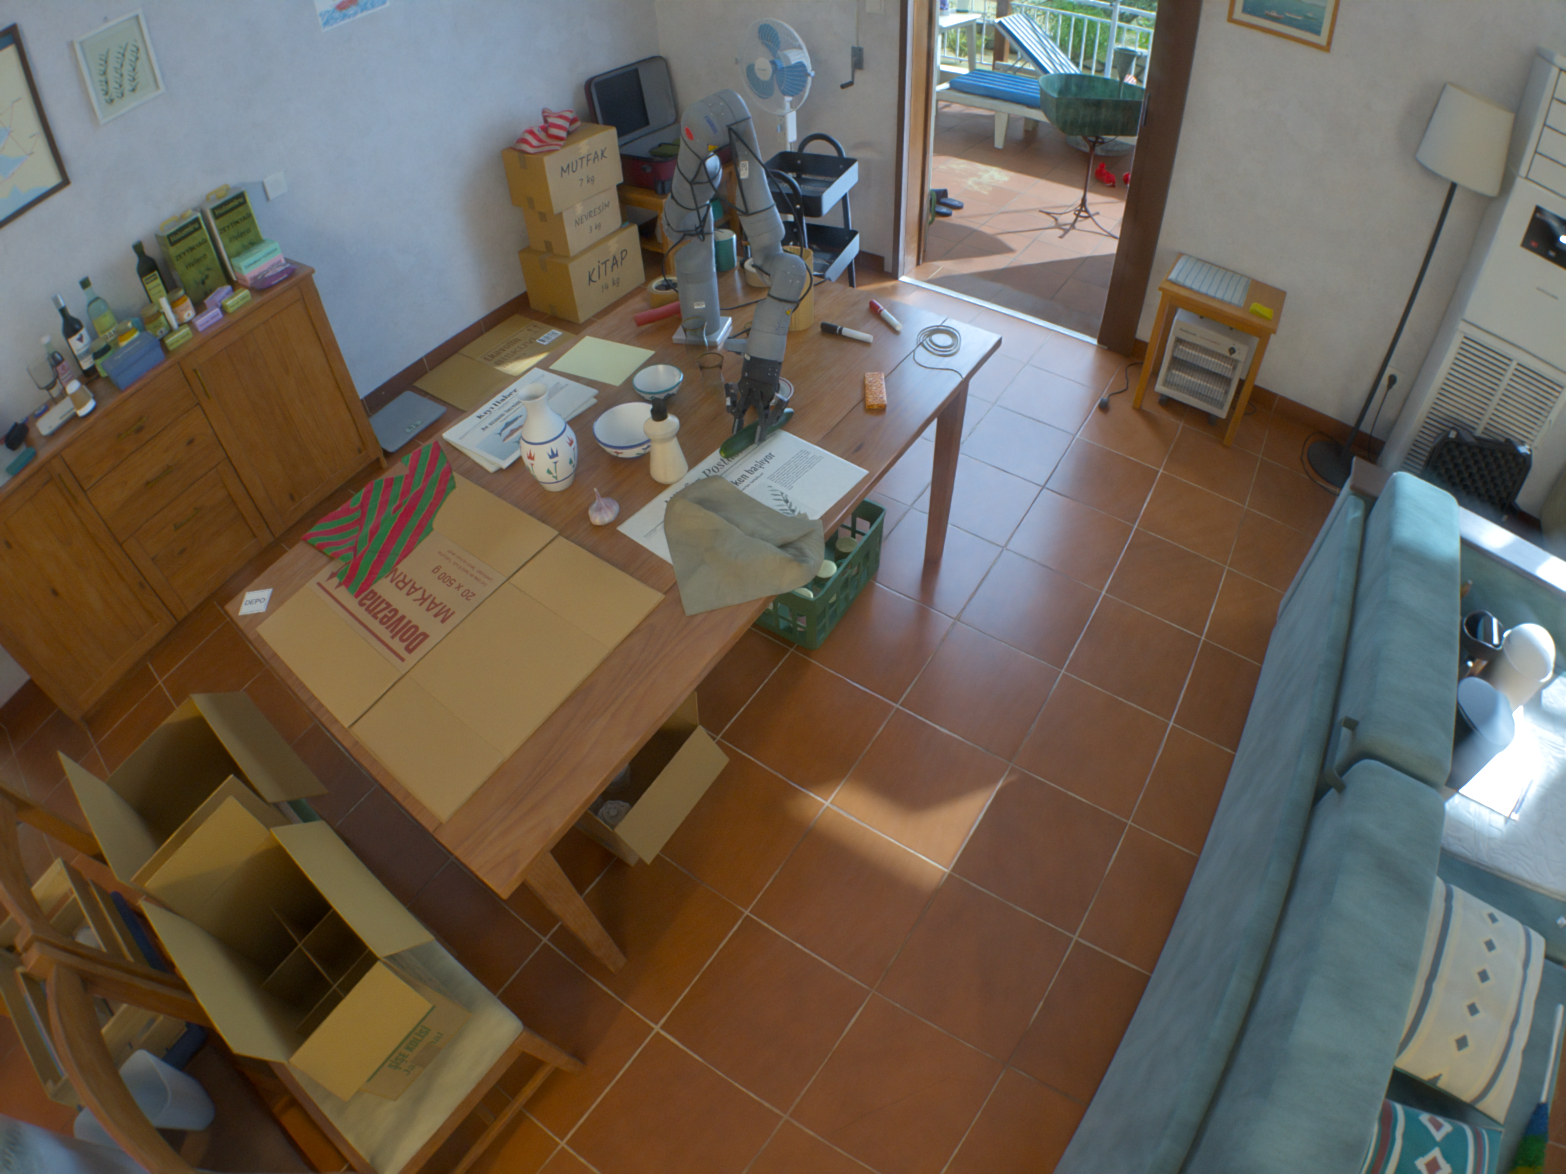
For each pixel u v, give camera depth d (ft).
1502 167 5.401
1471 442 6.318
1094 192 14.565
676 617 4.324
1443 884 3.641
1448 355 6.835
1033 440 9.152
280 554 8.176
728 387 5.178
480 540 4.699
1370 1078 2.482
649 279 12.040
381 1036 2.837
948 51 22.024
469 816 3.513
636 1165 4.300
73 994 2.346
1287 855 3.712
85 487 5.732
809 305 6.163
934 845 5.913
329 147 7.776
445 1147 4.271
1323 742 4.172
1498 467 6.596
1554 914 3.636
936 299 11.398
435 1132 3.354
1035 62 16.393
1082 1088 4.571
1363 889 3.095
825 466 5.130
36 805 3.270
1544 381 6.200
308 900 3.625
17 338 5.407
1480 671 4.672
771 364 4.971
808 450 5.242
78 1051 2.080
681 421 5.489
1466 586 5.033
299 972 3.286
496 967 5.233
